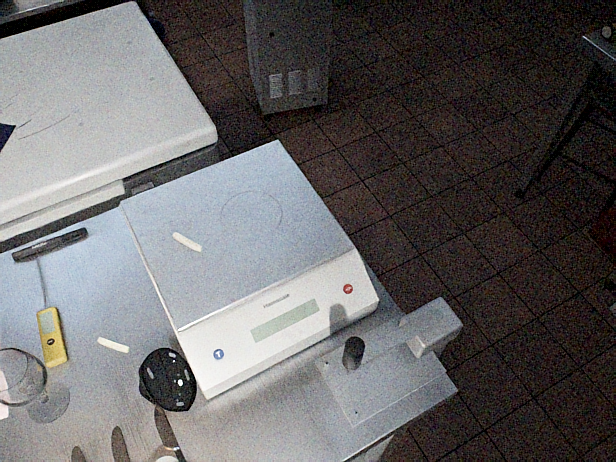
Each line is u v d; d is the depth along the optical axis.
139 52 1.317
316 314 0.850
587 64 1.611
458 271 1.951
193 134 1.164
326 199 2.133
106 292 0.938
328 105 2.443
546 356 1.769
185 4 2.882
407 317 0.820
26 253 0.968
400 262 1.970
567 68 2.616
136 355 0.873
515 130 2.367
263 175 0.952
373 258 1.979
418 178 2.201
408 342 0.834
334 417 0.821
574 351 1.780
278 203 0.917
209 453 0.788
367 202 2.127
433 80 2.551
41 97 1.221
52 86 1.242
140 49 1.323
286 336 0.833
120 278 0.954
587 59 1.604
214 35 2.729
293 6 1.912
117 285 0.946
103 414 0.819
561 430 1.633
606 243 1.982
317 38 2.052
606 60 1.522
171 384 0.802
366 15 2.844
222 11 2.849
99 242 0.997
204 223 0.891
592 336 1.811
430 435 1.621
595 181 2.204
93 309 0.919
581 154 2.290
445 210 2.109
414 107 2.443
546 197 2.154
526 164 2.253
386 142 2.315
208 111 2.411
